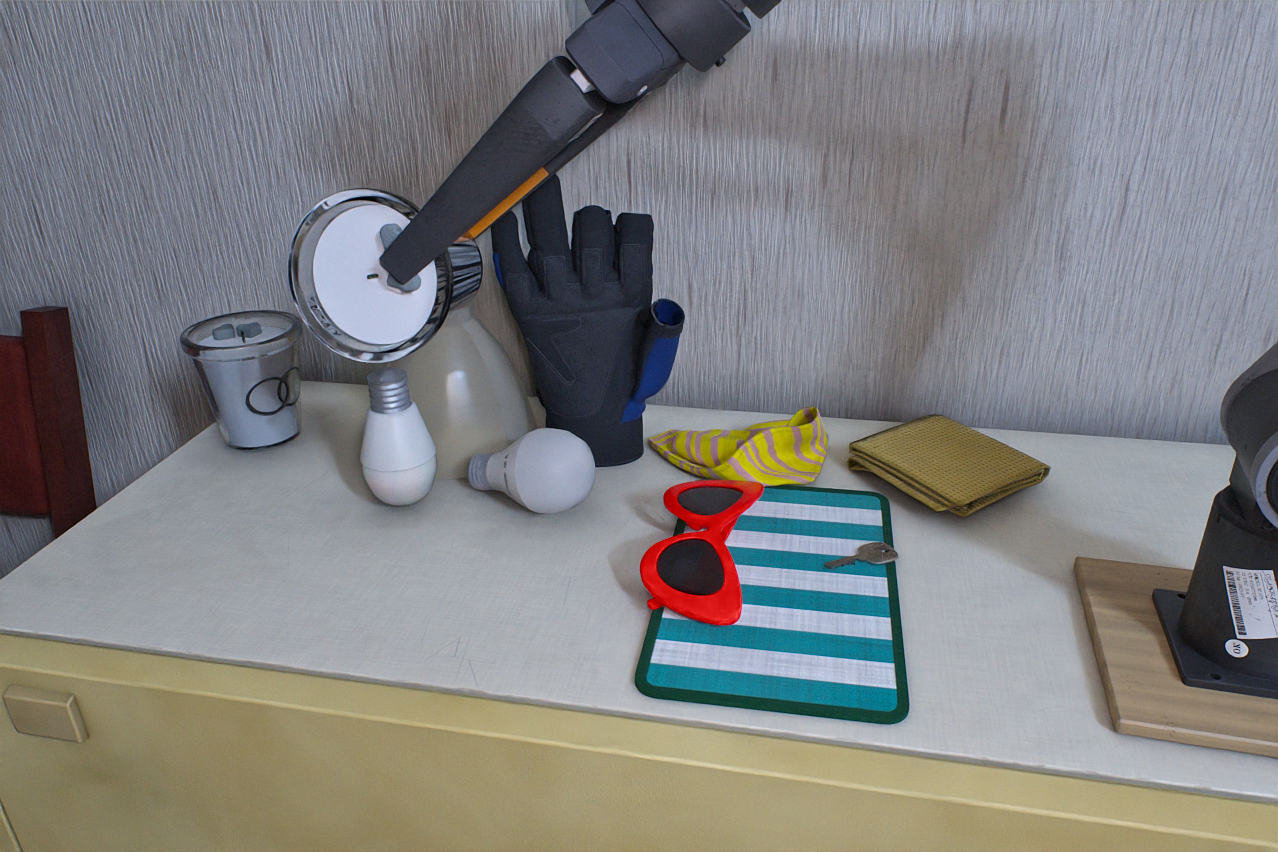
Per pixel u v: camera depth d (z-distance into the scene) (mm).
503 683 517
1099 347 754
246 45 788
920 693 504
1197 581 504
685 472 723
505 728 488
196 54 800
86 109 843
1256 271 706
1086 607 557
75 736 543
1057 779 451
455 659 535
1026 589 583
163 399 966
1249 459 454
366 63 774
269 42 783
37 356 906
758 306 796
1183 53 655
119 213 882
